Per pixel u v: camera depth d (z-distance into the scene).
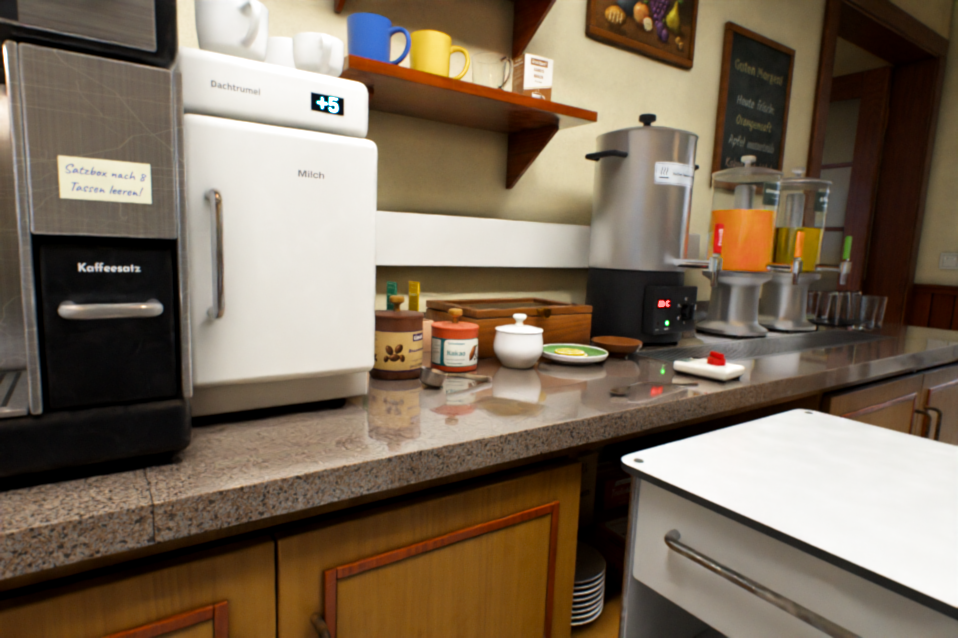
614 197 1.246
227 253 0.583
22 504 0.430
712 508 0.539
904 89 2.796
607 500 1.349
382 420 0.665
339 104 0.659
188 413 0.515
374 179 0.664
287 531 0.539
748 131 1.903
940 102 2.752
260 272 0.605
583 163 1.519
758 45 1.869
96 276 0.463
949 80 2.766
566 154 1.481
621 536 1.051
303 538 0.537
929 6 2.587
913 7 2.497
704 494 0.554
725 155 1.849
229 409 0.637
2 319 0.557
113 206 0.458
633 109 1.598
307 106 0.639
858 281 2.959
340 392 0.710
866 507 0.539
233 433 0.602
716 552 0.562
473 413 0.706
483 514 0.660
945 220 2.804
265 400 0.658
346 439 0.597
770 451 0.683
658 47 1.601
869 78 2.878
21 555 0.397
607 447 1.632
